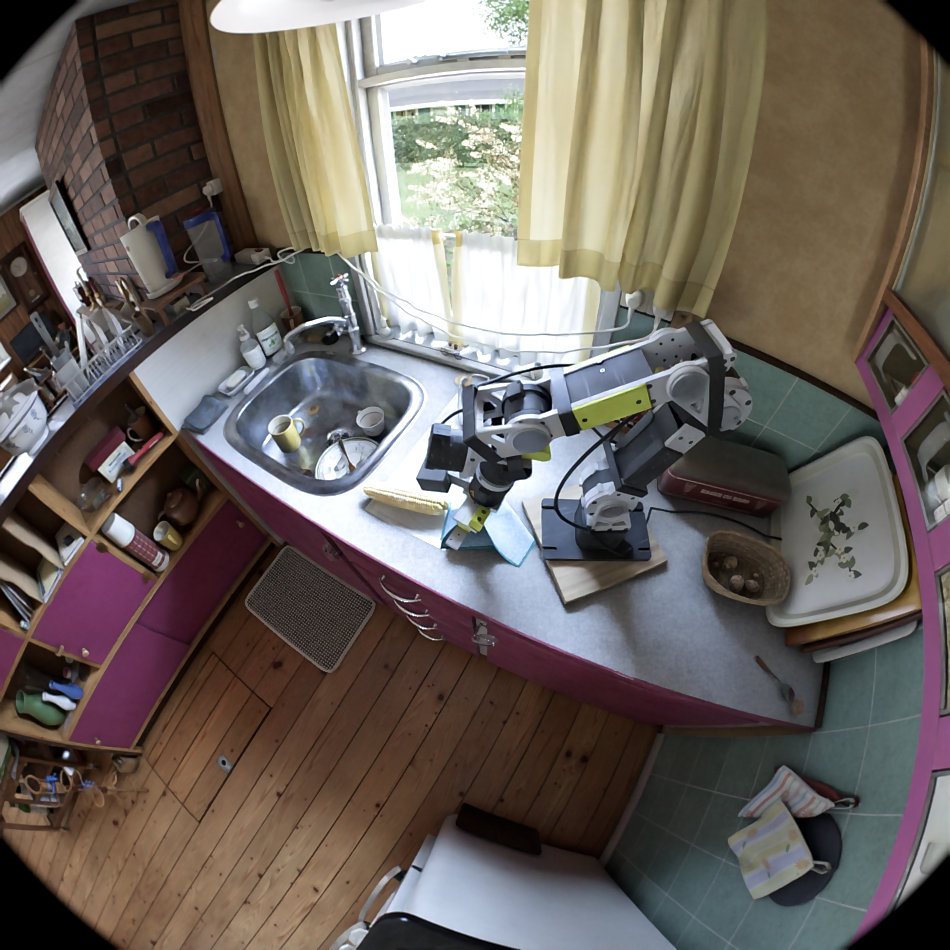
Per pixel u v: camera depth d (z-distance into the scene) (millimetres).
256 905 521
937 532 181
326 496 754
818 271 413
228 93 549
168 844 591
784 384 589
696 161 340
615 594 617
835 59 141
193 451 978
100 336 586
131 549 824
